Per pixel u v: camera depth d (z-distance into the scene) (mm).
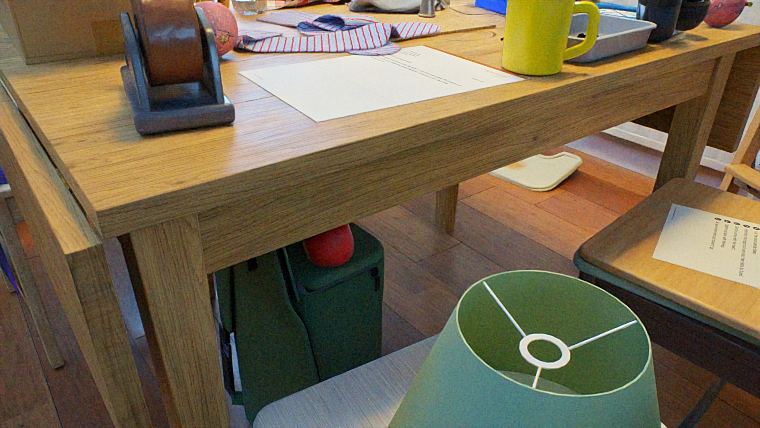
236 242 534
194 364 549
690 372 1292
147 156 472
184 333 527
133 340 1358
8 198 1074
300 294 750
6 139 570
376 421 605
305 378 781
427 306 1486
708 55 886
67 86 639
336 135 520
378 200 630
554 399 395
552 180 2118
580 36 866
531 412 401
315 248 734
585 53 753
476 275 1614
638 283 822
